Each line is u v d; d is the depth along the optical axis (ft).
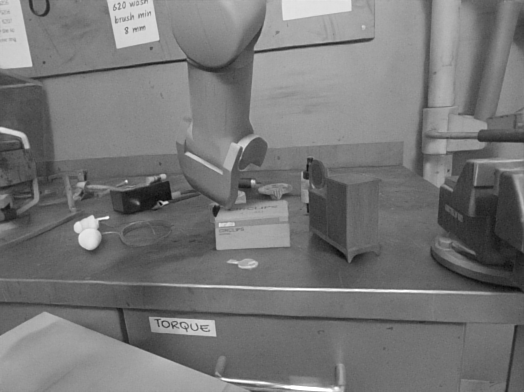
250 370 1.254
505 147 2.929
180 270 1.236
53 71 3.489
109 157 3.569
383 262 1.175
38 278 1.253
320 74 3.062
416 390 1.145
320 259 1.240
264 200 2.151
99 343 0.901
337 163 3.138
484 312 0.957
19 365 0.838
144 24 3.186
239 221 1.362
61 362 0.837
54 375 0.794
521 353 1.068
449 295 0.964
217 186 1.291
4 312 1.419
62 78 3.546
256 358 1.235
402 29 2.844
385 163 3.057
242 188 2.555
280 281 1.100
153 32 3.190
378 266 1.149
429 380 1.126
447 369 1.103
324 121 3.163
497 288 0.957
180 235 1.614
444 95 2.540
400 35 2.859
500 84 2.286
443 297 0.968
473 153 2.990
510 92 2.814
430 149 2.665
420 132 3.029
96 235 1.480
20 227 1.841
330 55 3.005
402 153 3.006
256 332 1.205
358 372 1.170
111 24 3.247
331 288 1.034
